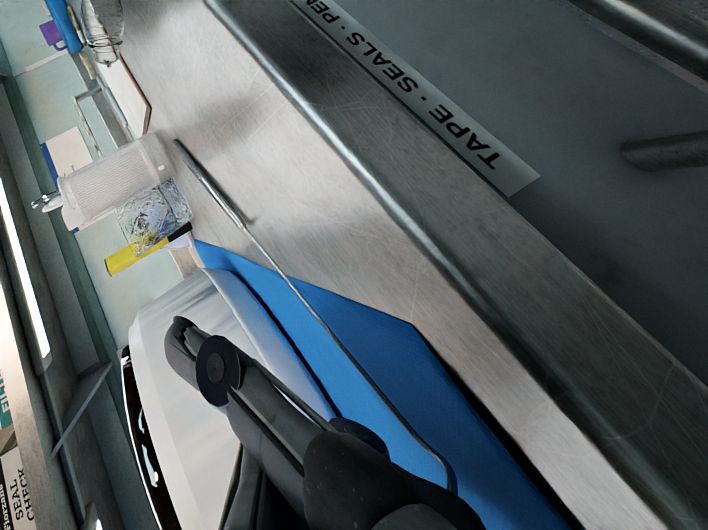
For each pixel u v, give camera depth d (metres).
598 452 0.060
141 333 0.260
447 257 0.073
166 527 0.188
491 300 0.069
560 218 0.091
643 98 0.104
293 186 0.122
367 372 0.134
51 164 0.892
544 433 0.068
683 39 0.079
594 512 0.066
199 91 0.170
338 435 0.061
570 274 0.069
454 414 0.091
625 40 0.518
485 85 0.112
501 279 0.070
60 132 0.940
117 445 0.614
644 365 0.061
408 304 0.091
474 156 0.101
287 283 0.165
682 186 0.092
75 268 0.761
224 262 0.340
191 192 0.333
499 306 0.068
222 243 0.304
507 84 0.111
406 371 0.105
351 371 0.151
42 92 1.013
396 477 0.054
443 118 0.108
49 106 0.986
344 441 0.059
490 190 0.078
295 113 0.099
